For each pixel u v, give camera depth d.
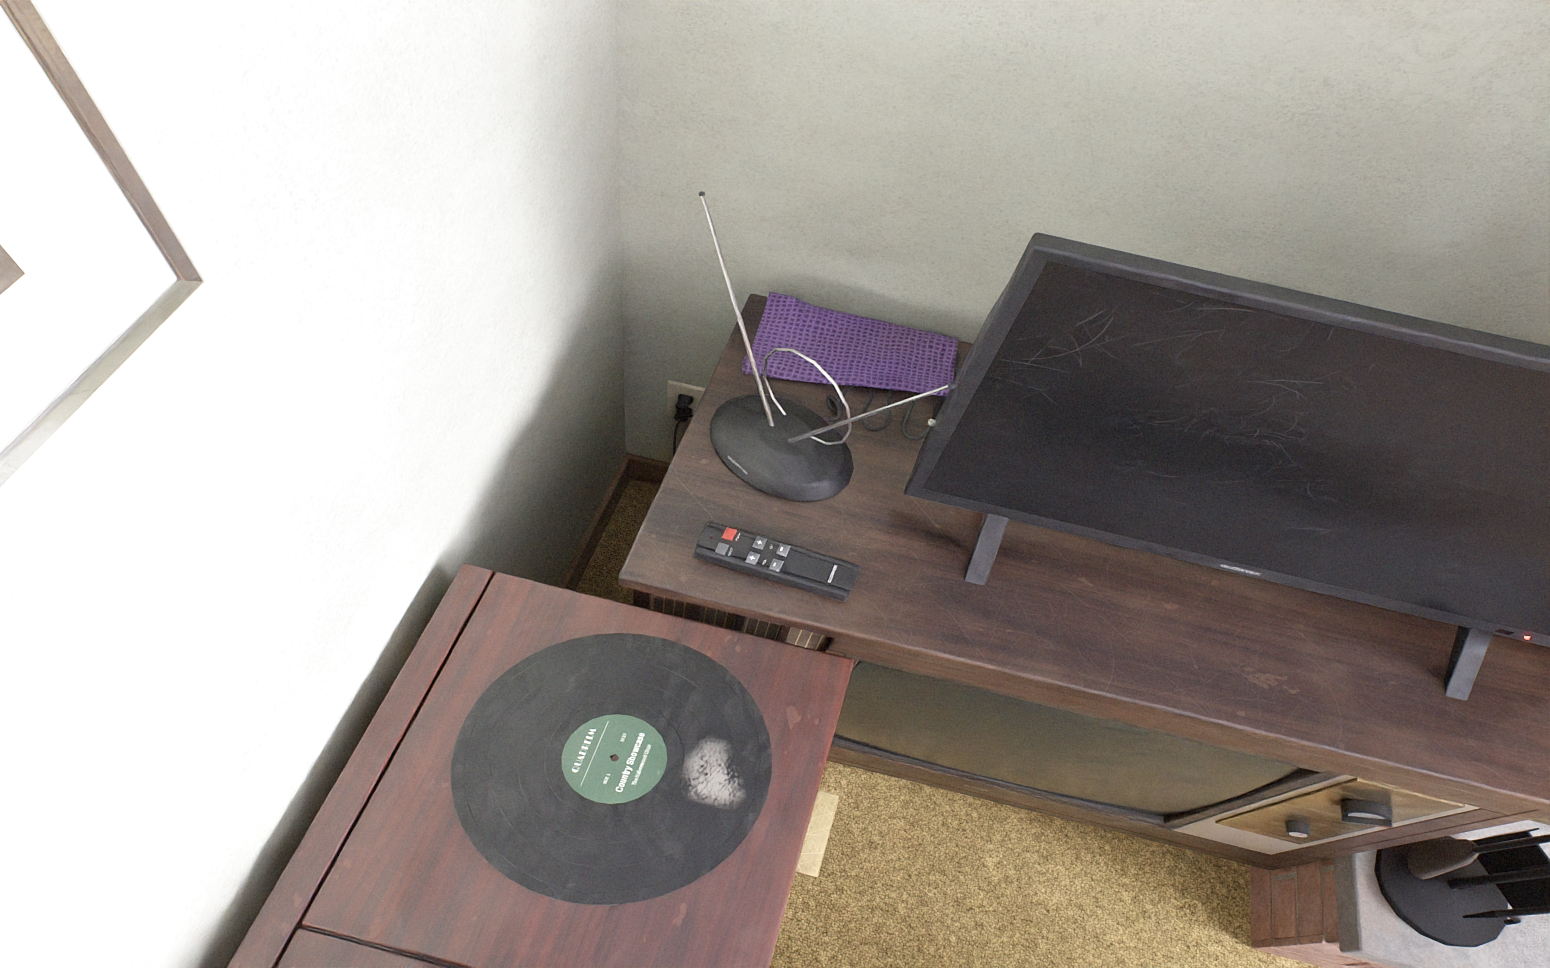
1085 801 1.446
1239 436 0.867
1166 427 0.880
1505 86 0.912
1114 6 0.930
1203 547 1.040
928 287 1.321
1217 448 0.889
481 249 0.926
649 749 0.975
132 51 0.461
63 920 0.638
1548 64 0.887
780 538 1.097
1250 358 0.780
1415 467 0.848
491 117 0.852
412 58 0.698
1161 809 1.394
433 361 0.906
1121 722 1.114
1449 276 1.110
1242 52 0.940
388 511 0.919
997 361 0.855
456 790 0.933
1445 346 0.723
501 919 0.871
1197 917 1.578
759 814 0.948
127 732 0.635
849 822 1.614
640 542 1.075
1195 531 1.017
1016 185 1.140
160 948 0.774
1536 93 0.912
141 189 0.466
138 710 0.639
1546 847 1.410
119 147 0.444
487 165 0.877
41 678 0.542
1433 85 0.926
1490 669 1.087
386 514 0.917
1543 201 1.004
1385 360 0.748
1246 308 0.735
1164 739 1.139
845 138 1.138
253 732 0.803
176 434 0.584
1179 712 1.019
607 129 1.163
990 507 1.071
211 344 0.588
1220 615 1.094
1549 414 0.758
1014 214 1.178
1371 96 0.949
